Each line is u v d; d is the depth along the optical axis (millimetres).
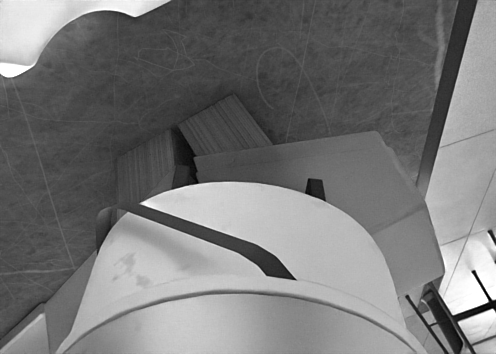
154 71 242
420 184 398
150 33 227
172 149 263
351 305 96
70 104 241
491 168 2368
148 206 141
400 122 325
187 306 91
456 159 2224
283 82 271
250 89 268
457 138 2112
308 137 309
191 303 91
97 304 118
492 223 2792
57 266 325
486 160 2305
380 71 287
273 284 94
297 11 242
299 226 131
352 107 301
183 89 255
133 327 91
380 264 138
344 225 140
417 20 268
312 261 122
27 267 317
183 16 226
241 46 247
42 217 290
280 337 85
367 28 262
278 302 91
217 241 107
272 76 266
